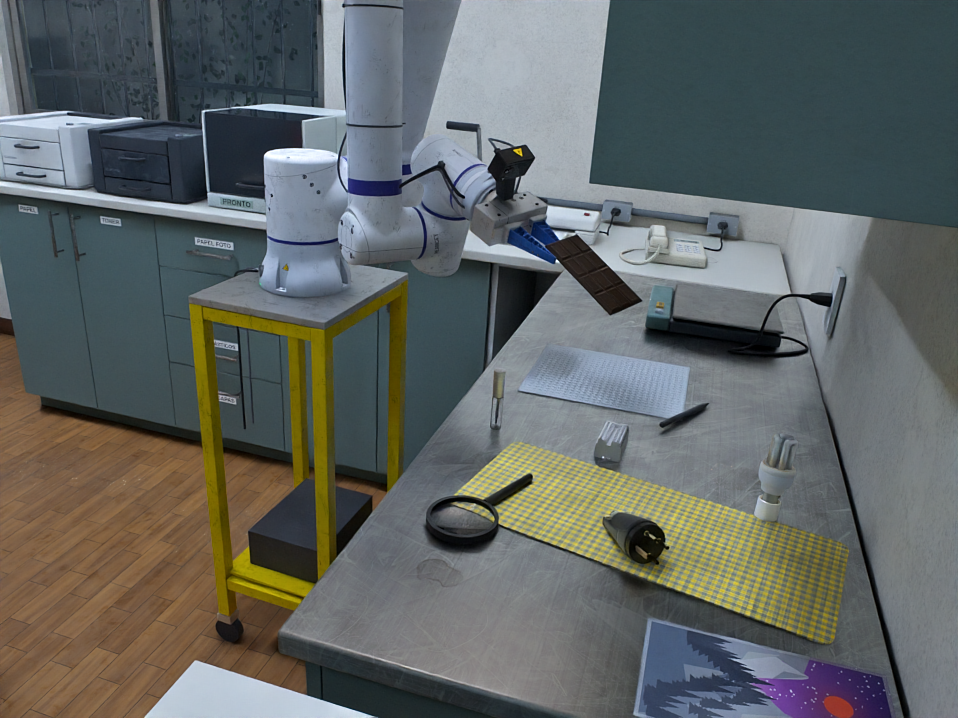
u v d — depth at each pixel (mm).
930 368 844
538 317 1667
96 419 2947
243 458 2756
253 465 2717
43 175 2551
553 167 2613
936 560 725
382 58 1264
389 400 1927
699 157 535
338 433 2560
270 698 677
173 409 2740
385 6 1236
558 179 2623
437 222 1427
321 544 1691
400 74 1302
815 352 1589
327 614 780
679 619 807
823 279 1648
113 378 2772
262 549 1849
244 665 1865
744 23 496
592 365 1436
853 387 1195
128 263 2561
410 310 2311
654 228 2230
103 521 2356
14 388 3141
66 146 2496
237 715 658
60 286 2688
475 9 2498
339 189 1575
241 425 2673
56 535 2276
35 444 2746
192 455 2751
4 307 3614
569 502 998
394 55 1275
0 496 2438
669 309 1665
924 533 770
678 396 1332
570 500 1002
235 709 663
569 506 989
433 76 1467
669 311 1652
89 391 2833
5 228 2666
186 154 2405
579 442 1155
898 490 880
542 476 1053
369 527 923
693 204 2522
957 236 830
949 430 753
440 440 1133
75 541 2257
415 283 2273
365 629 764
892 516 884
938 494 751
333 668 749
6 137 2560
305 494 2002
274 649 1920
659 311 1627
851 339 1270
